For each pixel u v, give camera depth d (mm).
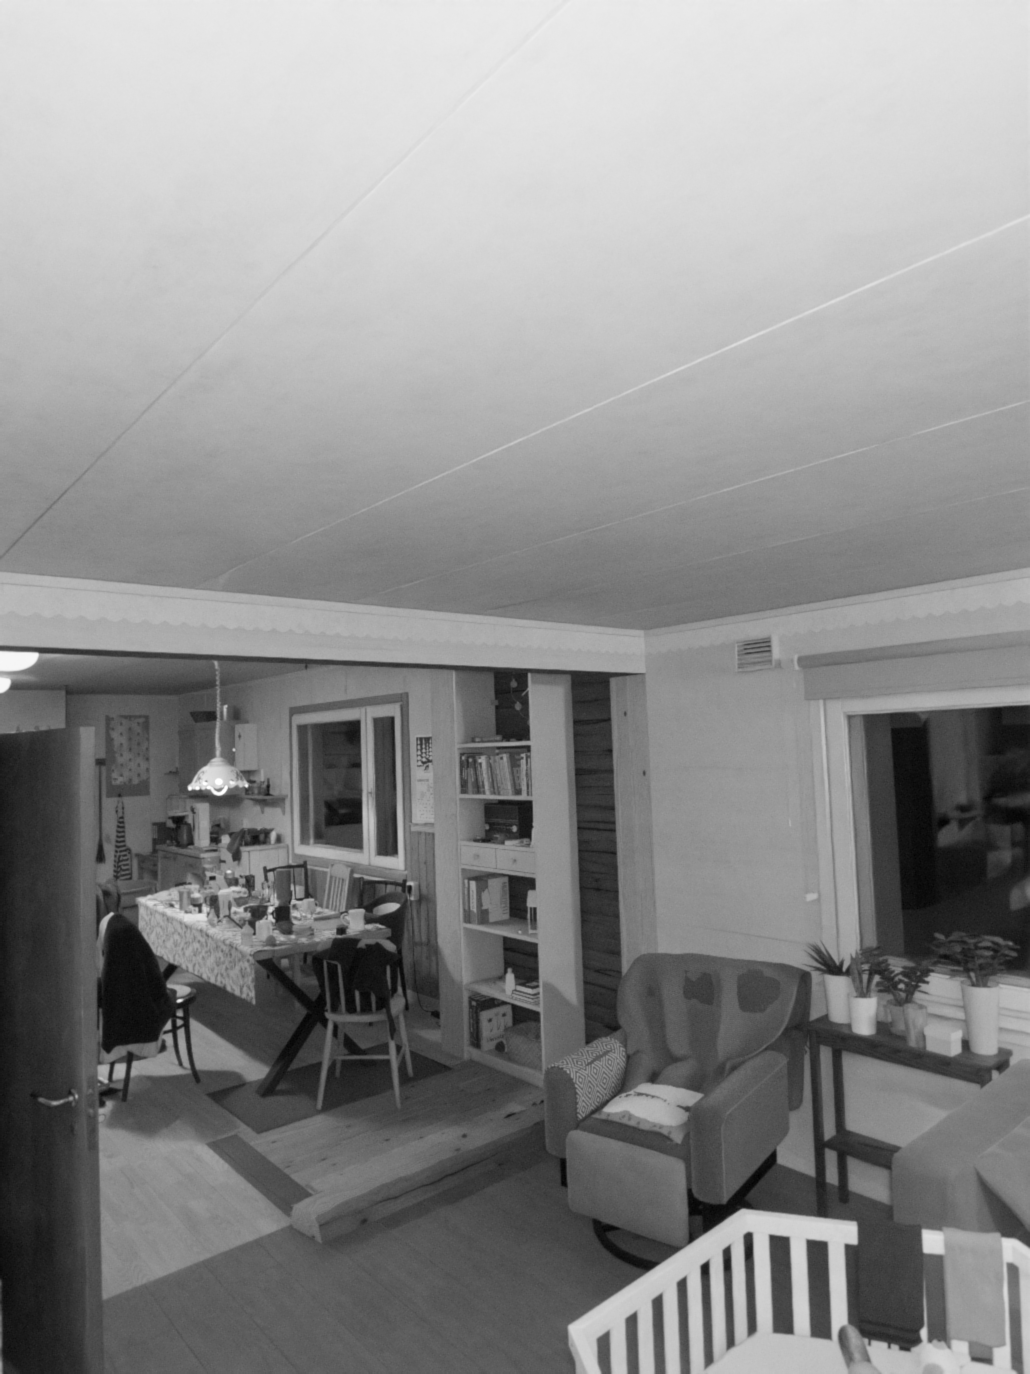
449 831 4948
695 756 3855
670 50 655
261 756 7919
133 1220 3199
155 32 618
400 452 1538
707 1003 3368
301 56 648
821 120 736
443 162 776
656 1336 2473
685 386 1294
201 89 676
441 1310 2628
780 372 1254
